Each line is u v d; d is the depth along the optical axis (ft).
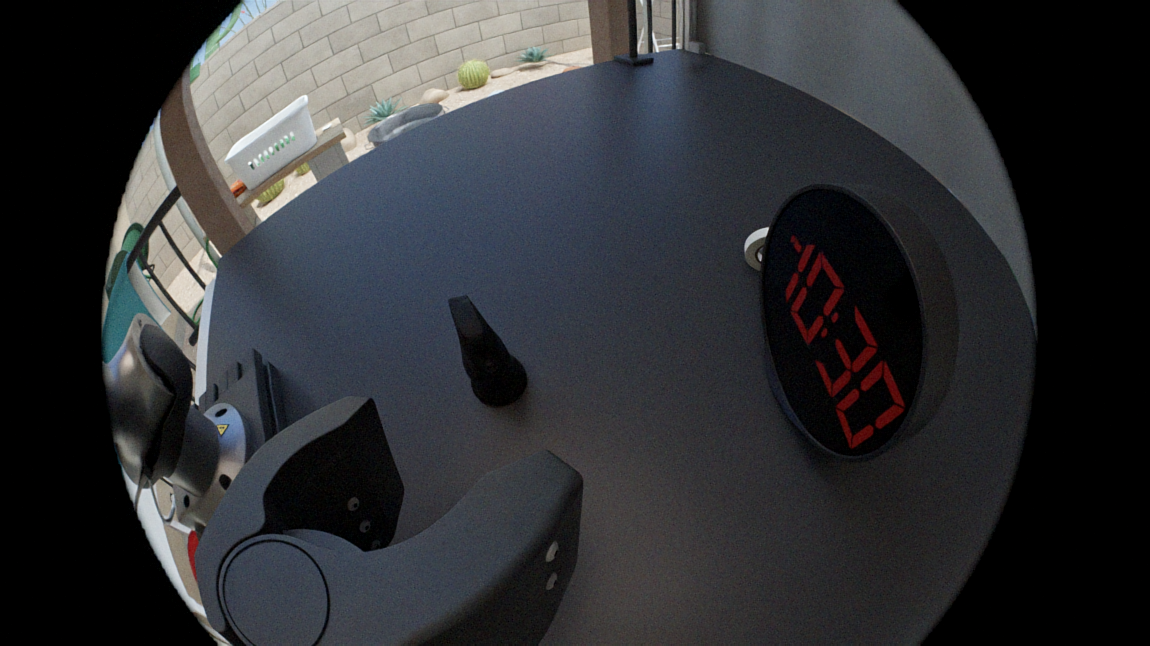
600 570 0.619
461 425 0.812
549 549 0.294
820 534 0.586
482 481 0.333
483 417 0.819
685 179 1.240
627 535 0.653
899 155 1.408
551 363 0.880
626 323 0.922
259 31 3.934
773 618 0.508
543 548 0.281
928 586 0.398
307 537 0.268
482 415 0.822
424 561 0.237
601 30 2.752
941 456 0.592
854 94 1.538
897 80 1.145
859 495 0.611
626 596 0.585
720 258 1.015
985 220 1.029
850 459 0.508
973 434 0.582
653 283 0.984
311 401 0.876
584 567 0.625
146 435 0.318
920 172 1.321
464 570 0.236
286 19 4.311
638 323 0.918
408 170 1.485
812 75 1.703
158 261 5.443
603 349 0.887
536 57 8.753
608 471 0.729
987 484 0.462
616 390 0.827
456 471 0.753
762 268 0.761
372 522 0.447
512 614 0.262
